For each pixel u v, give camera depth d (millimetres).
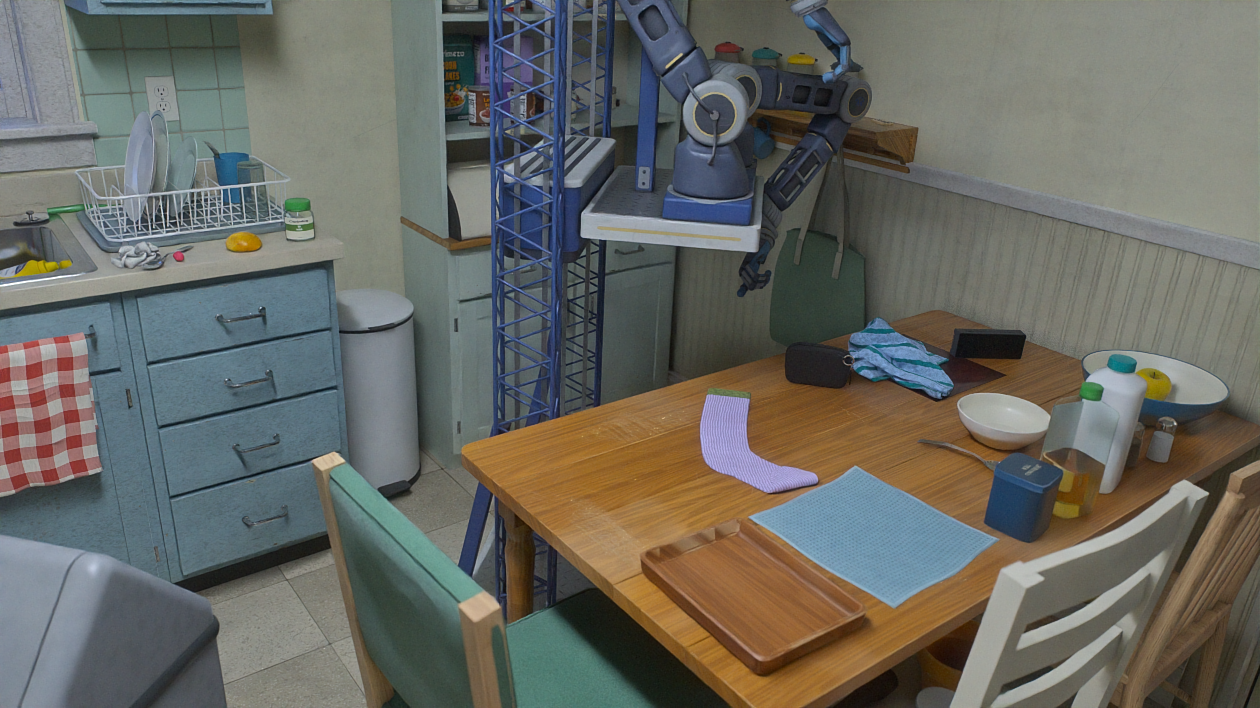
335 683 2192
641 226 1738
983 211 2372
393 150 2920
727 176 1708
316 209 2837
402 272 3079
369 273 3011
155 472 2221
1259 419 1962
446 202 2749
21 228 2265
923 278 2556
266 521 2373
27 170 2350
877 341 2098
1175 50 1948
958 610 1338
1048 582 1113
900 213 2573
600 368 2420
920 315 2446
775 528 1506
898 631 1290
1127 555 1185
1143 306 2104
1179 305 2043
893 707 1568
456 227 2754
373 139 2869
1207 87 1914
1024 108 2232
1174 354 2072
